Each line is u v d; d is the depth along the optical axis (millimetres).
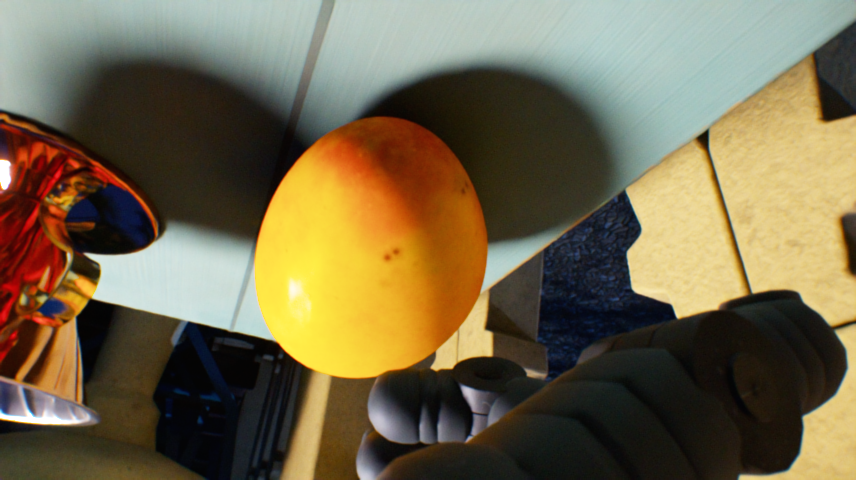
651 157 166
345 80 152
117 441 636
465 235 148
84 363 1324
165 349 757
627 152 166
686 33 127
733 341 52
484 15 129
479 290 169
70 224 229
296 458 588
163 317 757
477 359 98
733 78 137
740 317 54
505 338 389
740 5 120
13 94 173
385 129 138
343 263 142
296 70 151
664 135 158
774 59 131
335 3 131
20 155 195
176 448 1882
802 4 118
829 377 60
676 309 230
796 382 55
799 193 191
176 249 260
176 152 191
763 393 50
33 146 189
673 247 242
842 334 161
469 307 168
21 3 141
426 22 133
